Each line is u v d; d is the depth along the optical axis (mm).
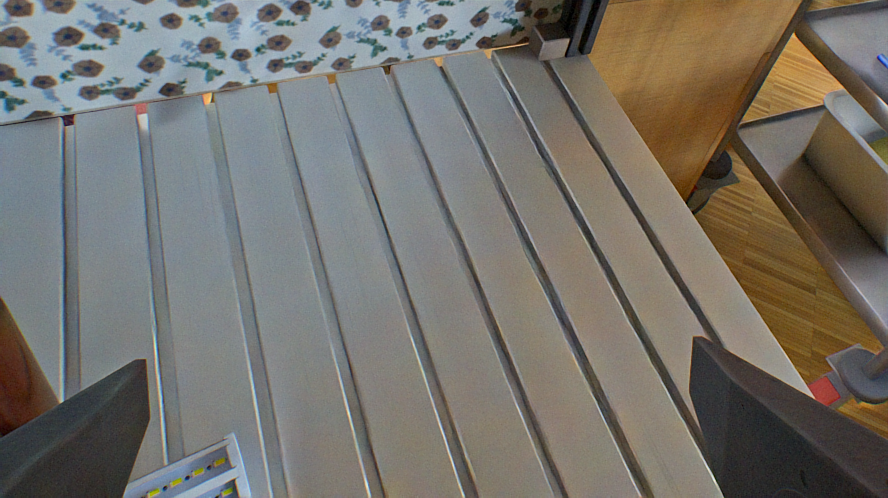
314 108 632
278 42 615
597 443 473
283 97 635
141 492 381
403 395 472
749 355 539
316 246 551
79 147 561
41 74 546
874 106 1161
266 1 582
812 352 1454
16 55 527
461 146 632
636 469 474
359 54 663
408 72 685
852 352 1251
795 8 1052
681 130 1165
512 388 501
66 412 93
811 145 1452
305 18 609
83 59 551
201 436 434
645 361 520
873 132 1567
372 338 496
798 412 94
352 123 629
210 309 489
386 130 629
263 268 517
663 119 1118
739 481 102
